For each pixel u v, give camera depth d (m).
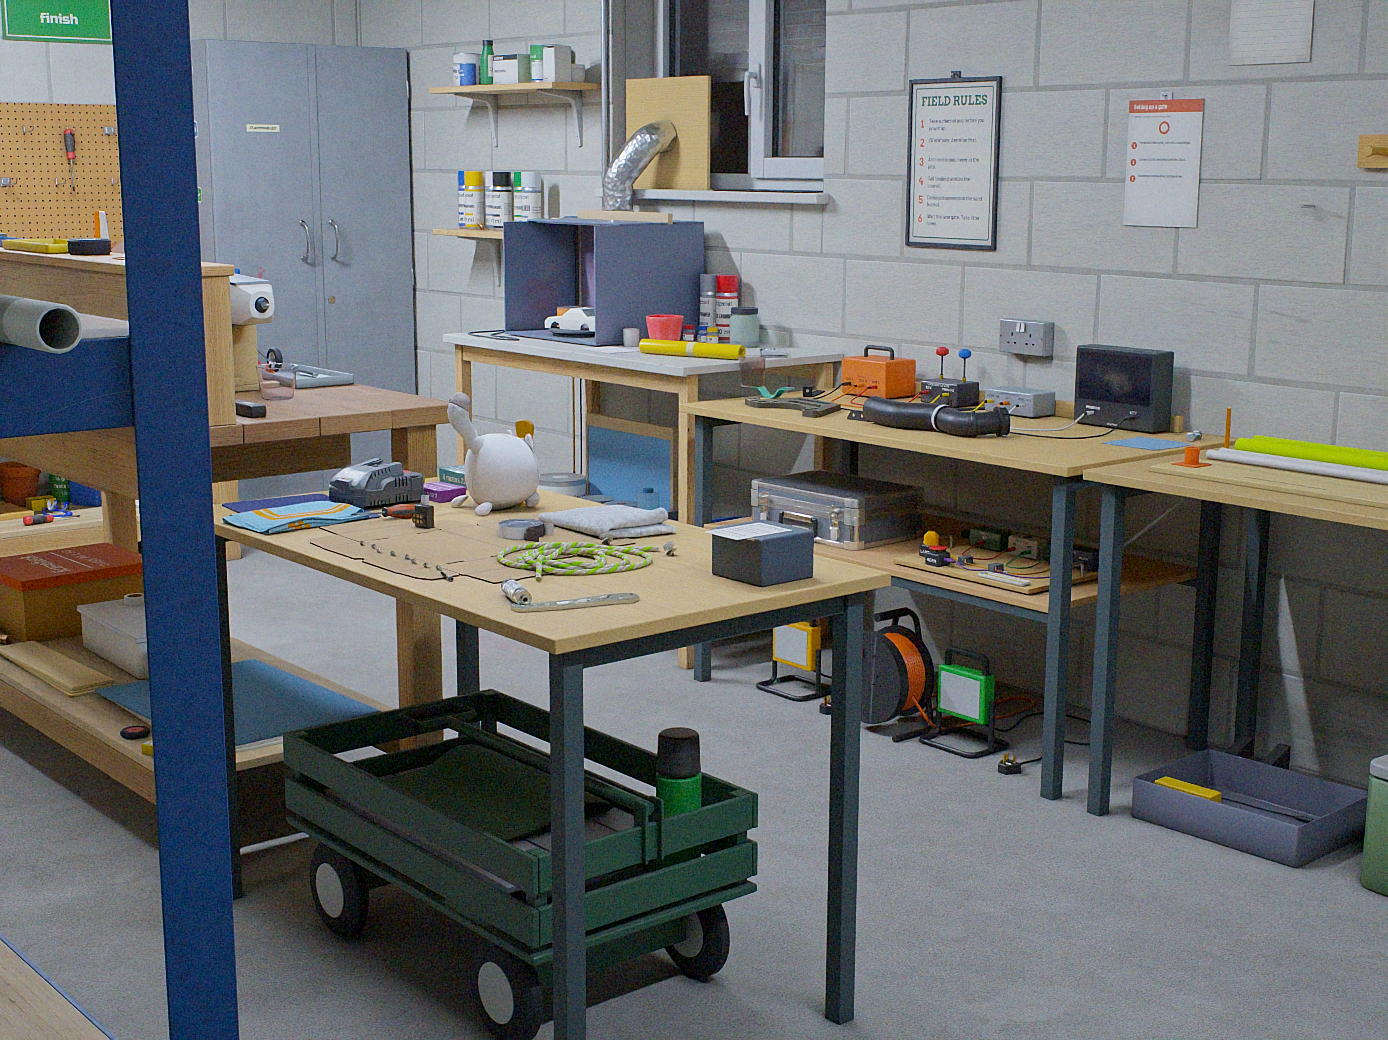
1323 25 3.997
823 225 5.267
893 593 5.234
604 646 2.565
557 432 6.415
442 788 3.367
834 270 5.255
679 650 5.103
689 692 4.872
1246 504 3.542
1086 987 3.143
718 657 5.216
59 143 6.418
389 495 3.379
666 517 3.163
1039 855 3.739
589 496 5.913
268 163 6.531
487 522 3.239
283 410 3.656
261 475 3.929
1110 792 4.114
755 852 3.057
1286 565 4.234
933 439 4.244
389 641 5.374
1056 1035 2.970
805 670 5.087
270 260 6.594
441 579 2.813
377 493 3.359
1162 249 4.389
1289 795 3.999
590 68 6.012
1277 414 4.204
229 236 6.478
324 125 6.648
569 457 6.376
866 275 5.159
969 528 4.837
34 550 5.996
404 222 6.923
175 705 0.836
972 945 3.309
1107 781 3.961
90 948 3.281
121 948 3.282
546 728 3.487
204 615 0.838
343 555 2.974
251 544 3.138
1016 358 4.776
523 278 5.767
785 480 4.796
